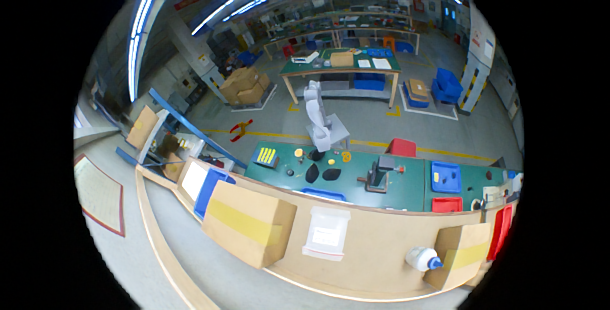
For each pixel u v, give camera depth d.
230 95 2.888
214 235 0.271
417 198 0.679
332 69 1.683
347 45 3.494
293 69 1.977
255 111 2.996
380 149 1.684
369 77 2.111
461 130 1.236
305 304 0.169
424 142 1.473
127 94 2.192
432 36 2.846
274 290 0.207
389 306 0.123
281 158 1.201
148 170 0.452
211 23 2.800
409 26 2.086
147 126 0.522
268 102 3.007
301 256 0.303
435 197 0.618
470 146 1.053
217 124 3.350
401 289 0.155
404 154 1.119
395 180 0.803
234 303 0.116
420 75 2.056
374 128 1.865
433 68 2.027
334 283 0.236
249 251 0.232
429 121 1.570
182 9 1.234
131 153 0.586
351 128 1.994
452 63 1.874
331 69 1.688
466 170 0.552
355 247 0.276
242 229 0.263
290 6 4.548
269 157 1.170
